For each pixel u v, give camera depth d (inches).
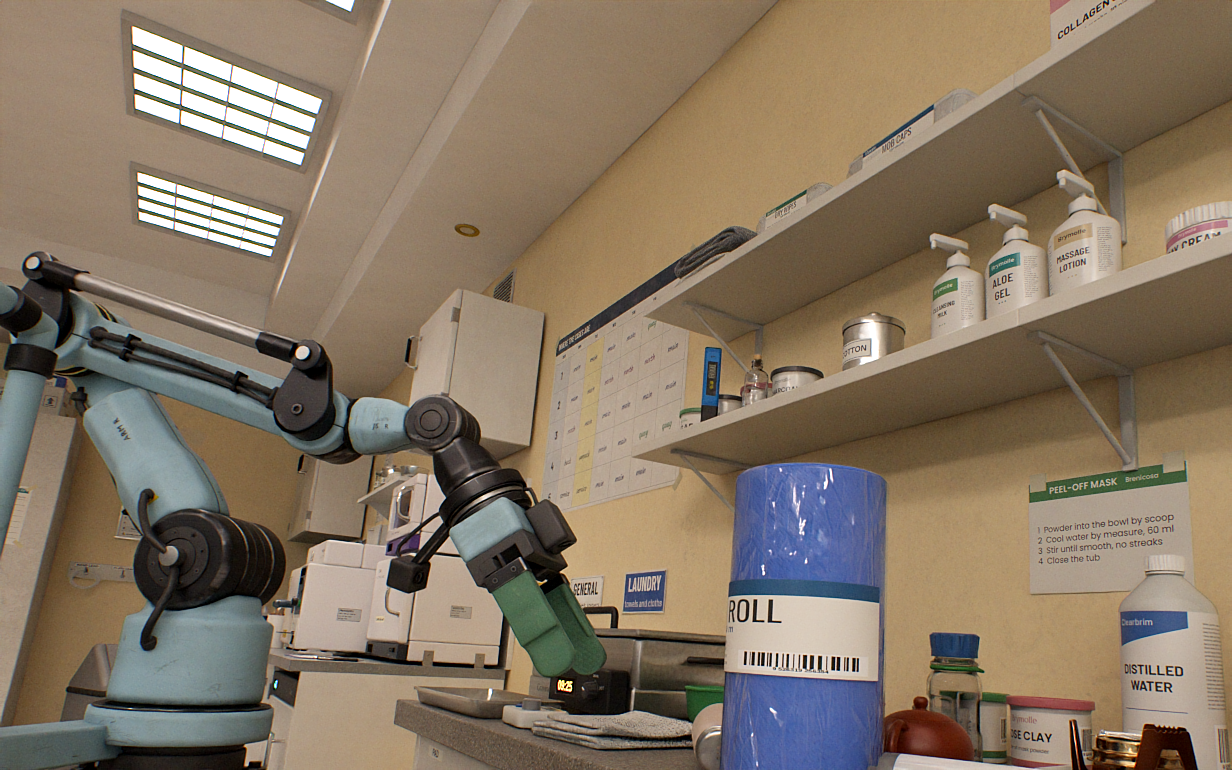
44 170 142.83
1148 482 38.65
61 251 170.04
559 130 96.06
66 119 127.78
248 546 25.58
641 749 34.70
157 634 23.73
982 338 37.71
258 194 145.51
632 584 78.79
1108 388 41.30
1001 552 44.90
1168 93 38.42
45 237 168.02
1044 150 43.07
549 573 26.47
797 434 55.53
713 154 80.57
